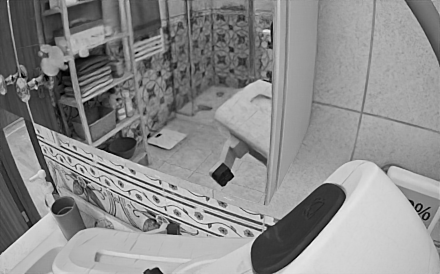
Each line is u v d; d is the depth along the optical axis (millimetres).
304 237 63
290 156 262
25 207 1570
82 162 663
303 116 283
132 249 157
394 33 241
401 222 63
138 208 626
